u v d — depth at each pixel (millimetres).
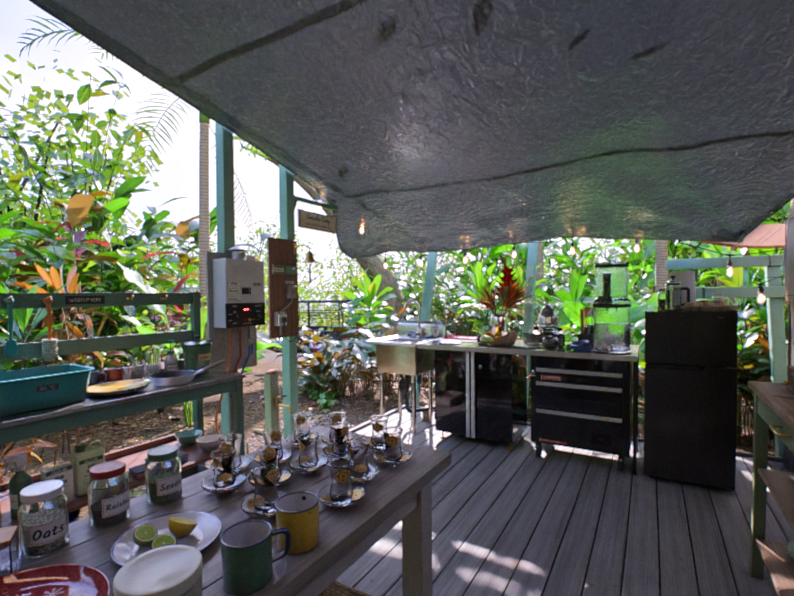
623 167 2662
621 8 1554
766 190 2587
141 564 592
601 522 2287
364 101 2245
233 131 2761
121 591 535
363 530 884
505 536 2176
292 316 3250
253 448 4007
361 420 4842
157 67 2195
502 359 3352
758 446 1779
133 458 2121
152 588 541
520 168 2744
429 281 5064
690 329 2631
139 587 544
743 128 2106
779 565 1595
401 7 1643
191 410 4619
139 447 2226
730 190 2672
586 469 2995
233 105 2450
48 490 780
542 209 3396
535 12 1601
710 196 2771
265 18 1776
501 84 2012
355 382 6889
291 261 3241
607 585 1783
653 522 2271
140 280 4565
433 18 1682
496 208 3445
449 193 3250
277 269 3110
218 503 972
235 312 2642
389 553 2047
